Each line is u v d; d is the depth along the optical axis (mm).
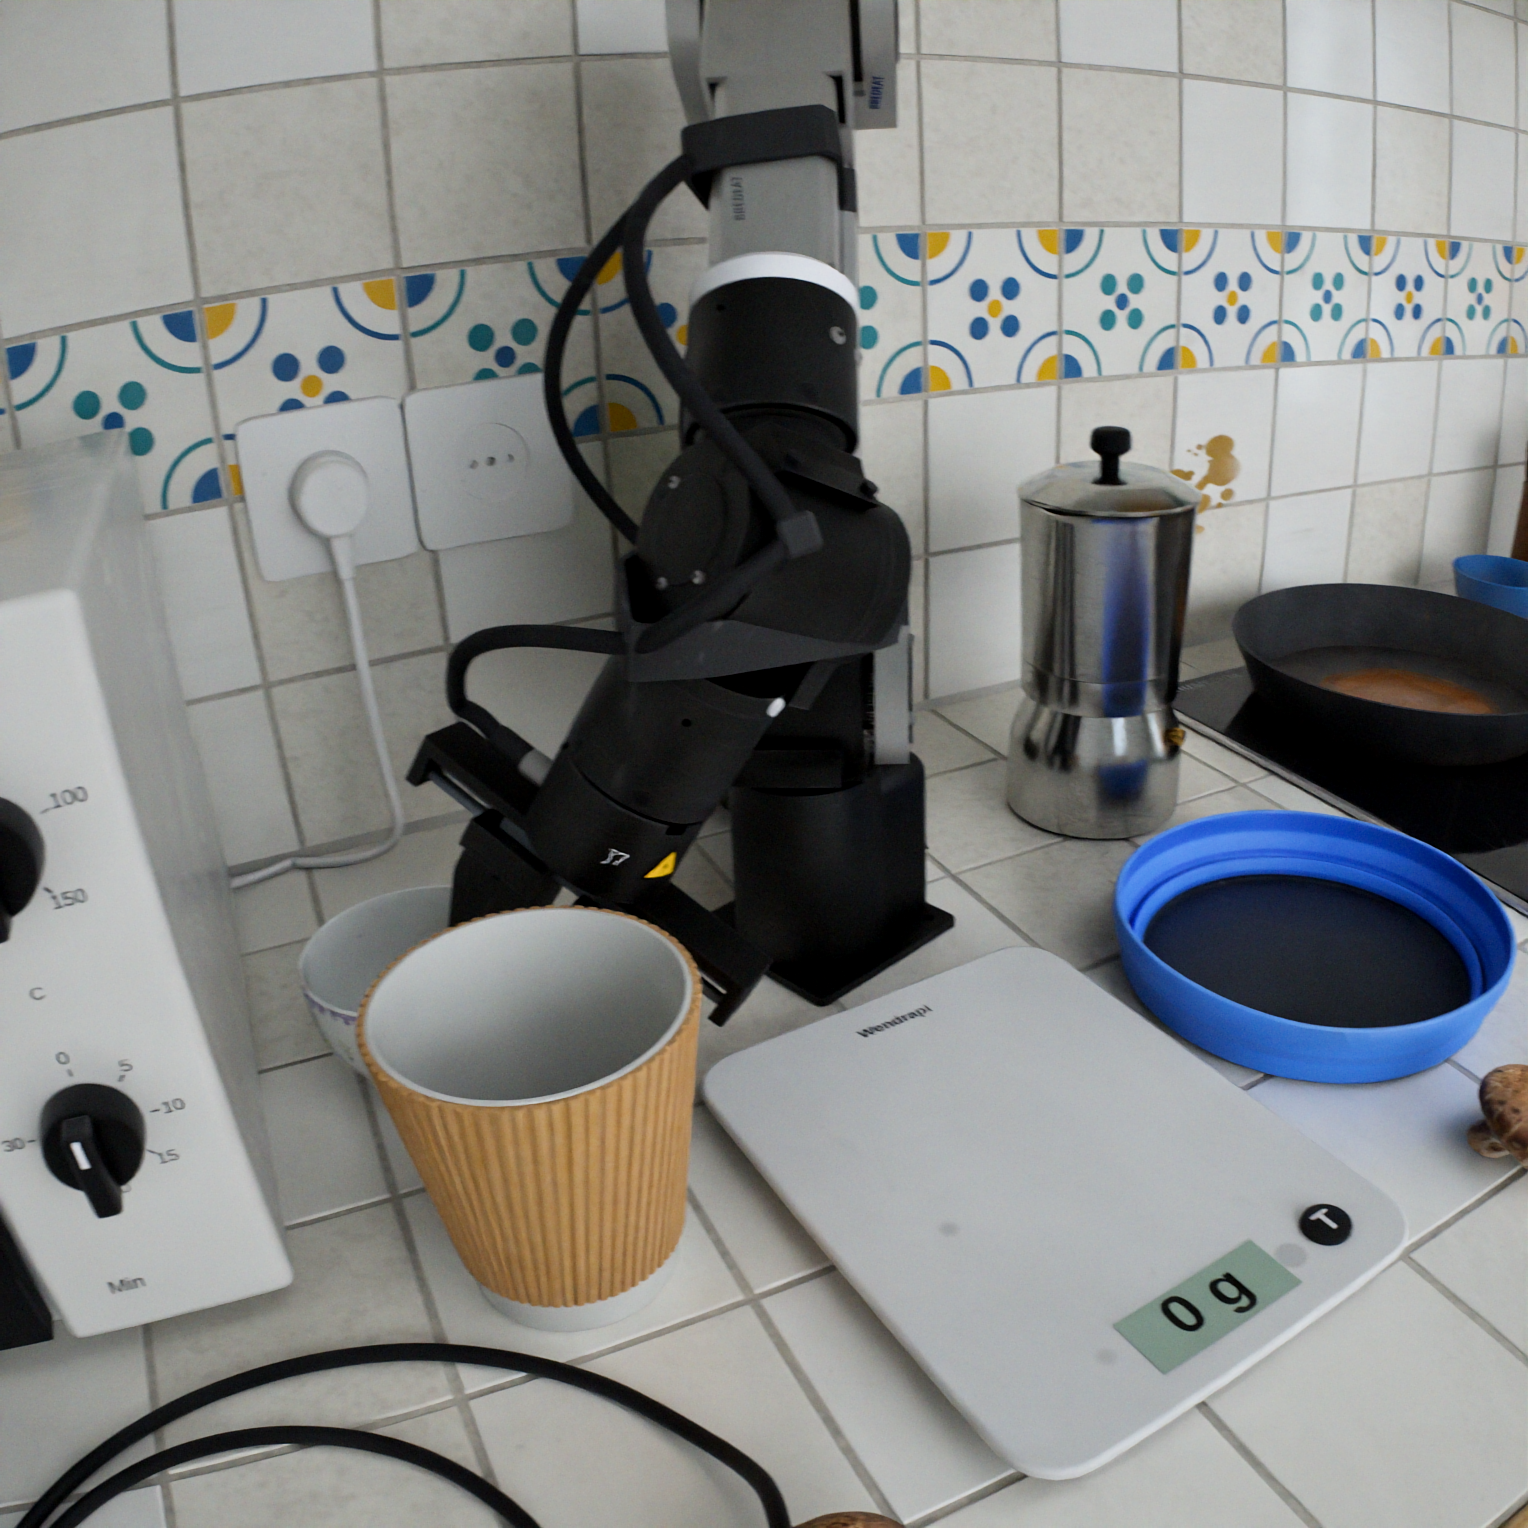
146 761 356
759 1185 443
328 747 662
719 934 451
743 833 543
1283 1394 342
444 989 402
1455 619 839
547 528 661
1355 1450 319
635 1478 333
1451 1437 316
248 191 537
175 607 598
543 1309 377
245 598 615
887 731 507
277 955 589
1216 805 684
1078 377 777
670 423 676
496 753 455
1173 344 800
